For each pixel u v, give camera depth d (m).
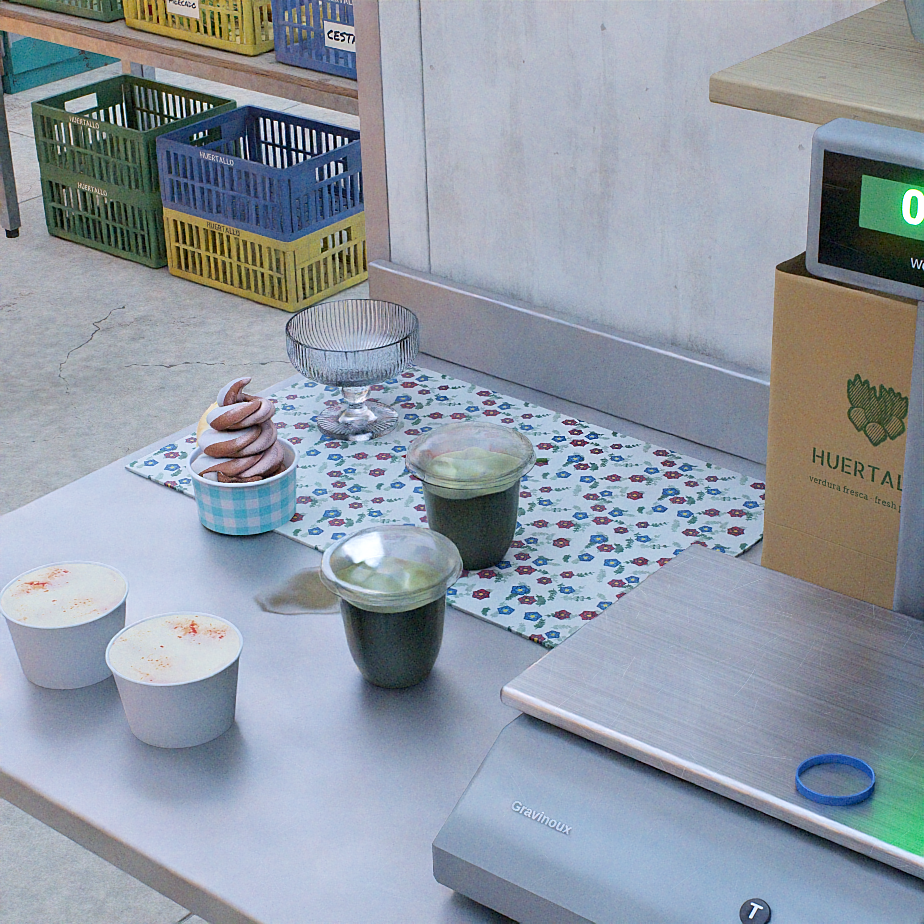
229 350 4.206
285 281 4.532
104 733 1.411
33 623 1.434
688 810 1.179
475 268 1.919
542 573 1.584
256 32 4.071
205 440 1.635
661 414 1.799
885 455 1.454
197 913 1.274
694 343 1.775
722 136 1.672
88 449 3.813
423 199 1.930
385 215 1.970
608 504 1.682
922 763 1.177
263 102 5.762
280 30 3.998
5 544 1.657
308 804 1.331
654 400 1.798
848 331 1.434
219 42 4.126
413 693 1.445
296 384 1.912
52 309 4.433
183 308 4.416
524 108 1.803
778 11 1.591
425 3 1.833
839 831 1.128
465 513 1.551
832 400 1.467
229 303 4.434
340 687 1.454
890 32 1.427
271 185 5.123
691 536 1.630
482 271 1.914
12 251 4.758
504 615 1.530
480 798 1.233
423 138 1.900
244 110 4.621
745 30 1.618
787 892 1.127
